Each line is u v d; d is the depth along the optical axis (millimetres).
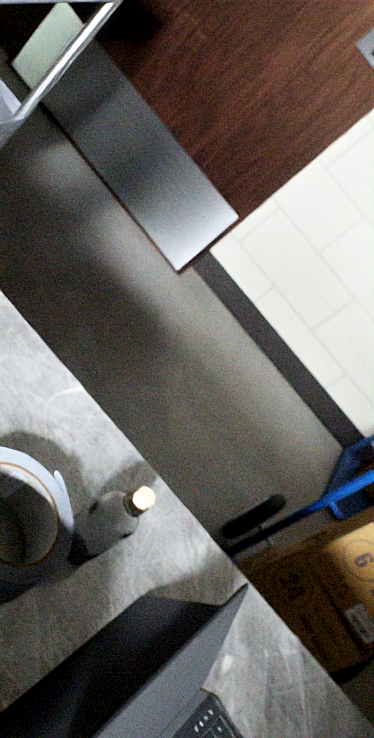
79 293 2390
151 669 594
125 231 2738
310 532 2550
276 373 2924
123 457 794
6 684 586
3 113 1679
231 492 2384
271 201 2696
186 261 2765
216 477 2374
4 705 577
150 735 620
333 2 2260
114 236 2676
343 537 1705
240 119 2499
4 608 617
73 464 744
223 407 2586
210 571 793
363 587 1703
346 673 2058
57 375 792
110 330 2398
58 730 539
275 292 2823
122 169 2736
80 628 655
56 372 793
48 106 2765
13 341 775
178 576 760
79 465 749
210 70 2481
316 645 1791
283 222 2708
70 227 2534
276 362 2931
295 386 2940
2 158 2482
